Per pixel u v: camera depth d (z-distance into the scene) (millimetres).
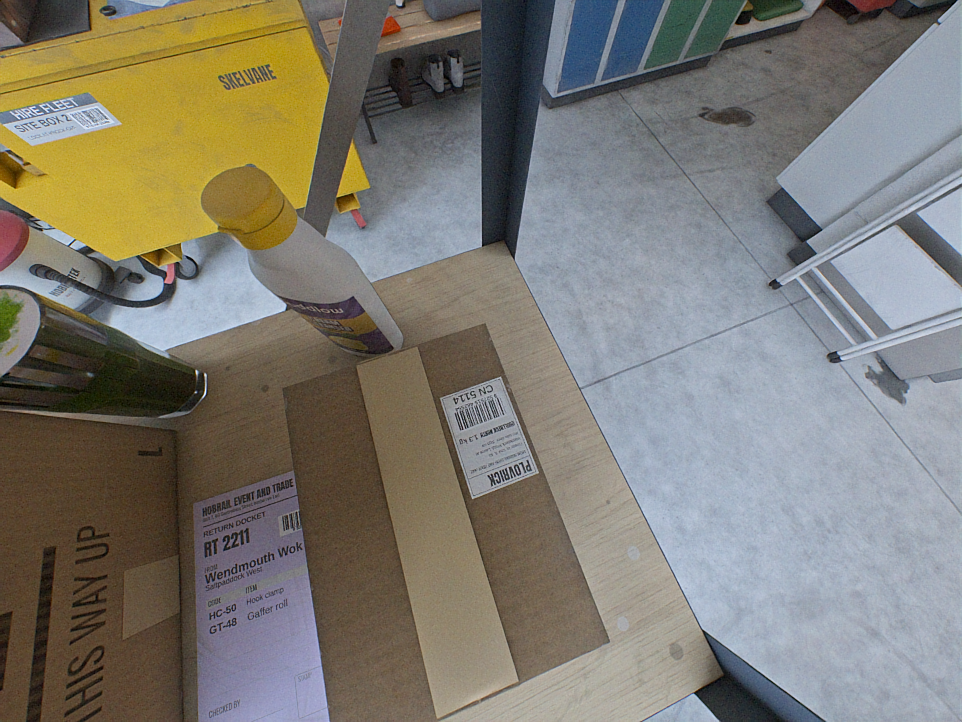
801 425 1317
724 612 1103
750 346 1437
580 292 1534
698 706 1019
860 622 1092
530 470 210
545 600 187
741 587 1127
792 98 2003
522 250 1618
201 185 1170
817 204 1517
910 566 1147
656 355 1424
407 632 182
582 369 1403
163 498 300
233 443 333
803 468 1261
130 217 1177
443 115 1960
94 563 235
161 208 1189
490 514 202
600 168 1806
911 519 1198
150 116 952
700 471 1258
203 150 1076
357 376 234
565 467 324
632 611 283
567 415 342
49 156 948
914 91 1147
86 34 780
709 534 1184
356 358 365
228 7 818
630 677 268
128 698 229
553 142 1878
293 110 1070
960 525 1191
